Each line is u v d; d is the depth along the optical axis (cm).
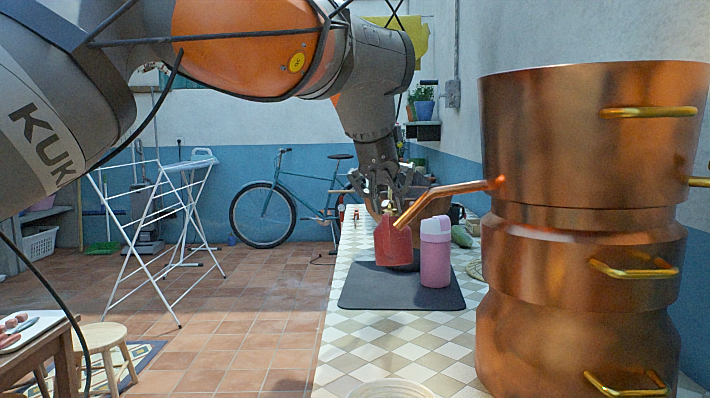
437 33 289.7
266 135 469.5
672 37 72.3
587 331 53.3
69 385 174.9
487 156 59.4
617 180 49.1
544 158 51.5
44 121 30.9
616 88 47.0
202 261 419.8
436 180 304.0
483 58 183.0
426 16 335.7
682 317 71.2
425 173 330.2
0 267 382.1
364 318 93.3
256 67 40.1
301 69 43.3
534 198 53.2
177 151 472.4
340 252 142.9
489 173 59.4
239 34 37.3
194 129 468.9
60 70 31.5
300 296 327.8
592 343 52.9
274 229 484.7
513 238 55.6
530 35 132.3
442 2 270.5
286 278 367.7
